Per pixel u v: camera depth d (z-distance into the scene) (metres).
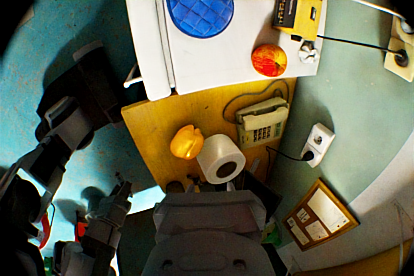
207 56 0.261
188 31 0.202
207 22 0.196
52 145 0.318
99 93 0.696
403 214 0.174
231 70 0.300
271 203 0.647
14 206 0.132
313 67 0.386
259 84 0.461
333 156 0.453
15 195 0.147
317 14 0.201
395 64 0.142
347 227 0.397
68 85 0.579
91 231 0.217
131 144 1.208
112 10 0.550
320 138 0.465
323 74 0.395
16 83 0.400
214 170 0.468
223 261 0.052
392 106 0.203
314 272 0.572
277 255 1.070
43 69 0.508
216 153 0.457
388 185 0.242
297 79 0.514
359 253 0.327
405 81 0.144
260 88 0.473
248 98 0.480
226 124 0.513
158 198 1.843
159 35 0.208
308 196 0.616
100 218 0.255
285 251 0.945
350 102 0.334
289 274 0.907
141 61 0.222
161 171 0.525
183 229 0.095
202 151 0.497
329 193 0.482
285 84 0.506
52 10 0.322
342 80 0.335
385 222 0.239
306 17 0.202
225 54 0.271
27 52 0.360
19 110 0.504
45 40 0.411
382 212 0.257
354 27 0.217
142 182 1.545
